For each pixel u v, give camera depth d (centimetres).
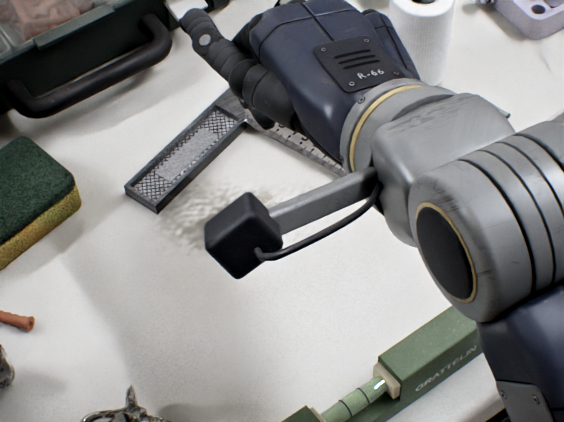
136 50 78.9
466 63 77.0
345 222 43.5
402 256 67.1
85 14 73.2
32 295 66.3
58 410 61.5
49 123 74.9
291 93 52.3
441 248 41.2
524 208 39.4
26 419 61.2
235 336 64.1
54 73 75.5
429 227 41.6
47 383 62.6
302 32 53.4
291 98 52.5
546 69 76.5
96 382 62.5
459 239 40.0
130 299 65.9
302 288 66.0
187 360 63.2
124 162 72.5
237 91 55.4
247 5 81.4
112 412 56.5
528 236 39.3
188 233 68.8
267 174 71.4
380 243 67.8
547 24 77.3
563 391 39.6
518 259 39.2
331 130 50.2
